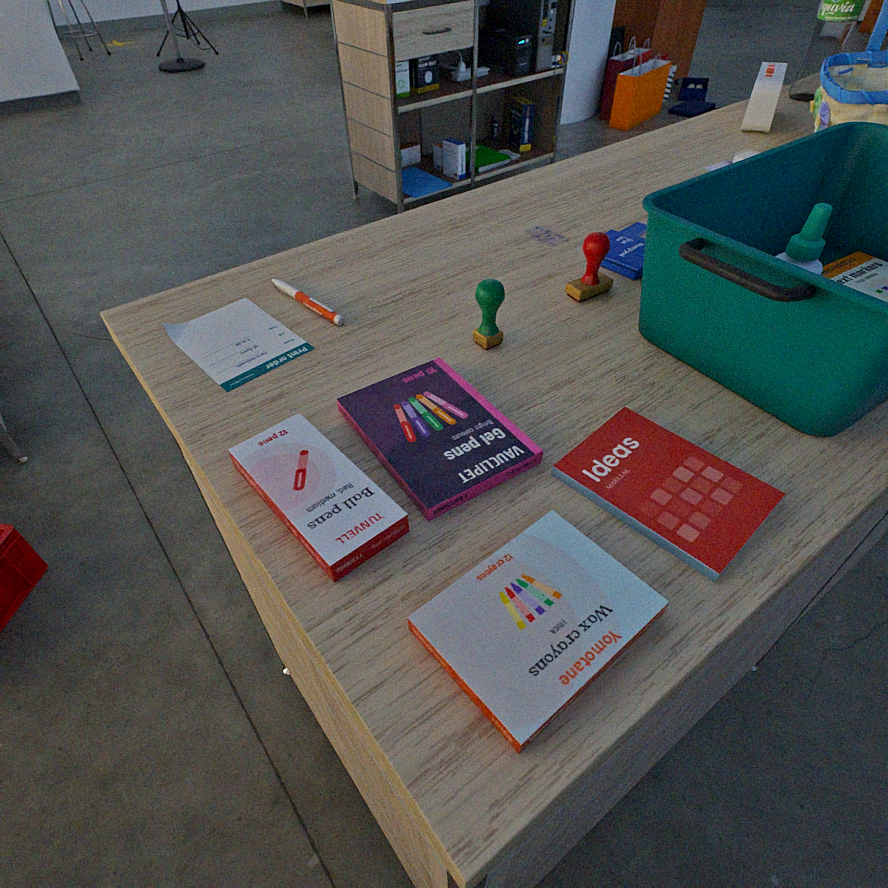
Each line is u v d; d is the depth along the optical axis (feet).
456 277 2.374
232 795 3.881
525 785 1.072
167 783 3.942
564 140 12.641
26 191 11.256
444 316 2.173
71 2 20.558
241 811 3.815
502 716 1.108
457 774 1.088
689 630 1.278
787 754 3.981
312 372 1.954
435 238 2.623
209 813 3.812
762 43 18.244
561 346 2.025
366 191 10.919
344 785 3.907
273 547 1.459
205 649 4.607
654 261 1.819
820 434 1.661
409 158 10.567
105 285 8.675
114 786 3.939
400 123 10.361
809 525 1.468
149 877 3.586
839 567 3.385
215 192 11.056
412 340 2.070
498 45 9.581
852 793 3.818
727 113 3.770
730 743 4.036
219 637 4.676
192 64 17.724
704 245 1.626
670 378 1.890
